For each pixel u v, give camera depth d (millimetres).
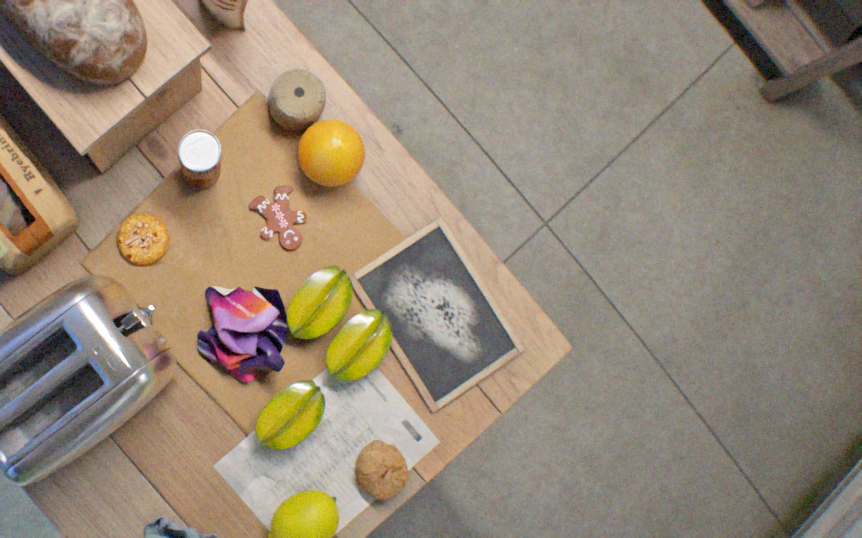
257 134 1177
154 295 1161
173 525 1109
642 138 2009
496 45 2023
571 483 1950
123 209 1170
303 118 1112
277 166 1174
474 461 1953
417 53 2020
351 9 2027
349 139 1088
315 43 2020
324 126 1100
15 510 1941
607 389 1966
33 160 1094
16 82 1182
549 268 1985
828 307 1982
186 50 991
